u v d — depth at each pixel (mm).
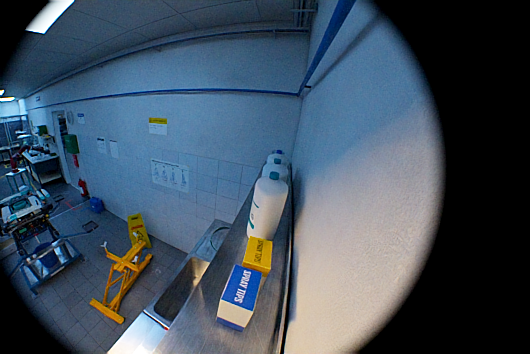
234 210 1757
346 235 173
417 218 74
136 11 945
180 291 1244
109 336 1162
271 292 344
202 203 1920
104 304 1411
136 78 1768
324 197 300
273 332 255
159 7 924
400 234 86
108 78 1979
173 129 1765
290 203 693
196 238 2177
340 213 208
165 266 2121
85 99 2293
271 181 465
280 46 1084
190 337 246
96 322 1256
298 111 1195
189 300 321
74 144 2888
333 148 301
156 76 1643
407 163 94
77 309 1322
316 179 396
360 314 95
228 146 1554
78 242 2249
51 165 3676
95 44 1454
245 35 1158
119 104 2026
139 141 2060
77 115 2650
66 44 1299
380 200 123
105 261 2032
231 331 260
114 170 2552
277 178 467
